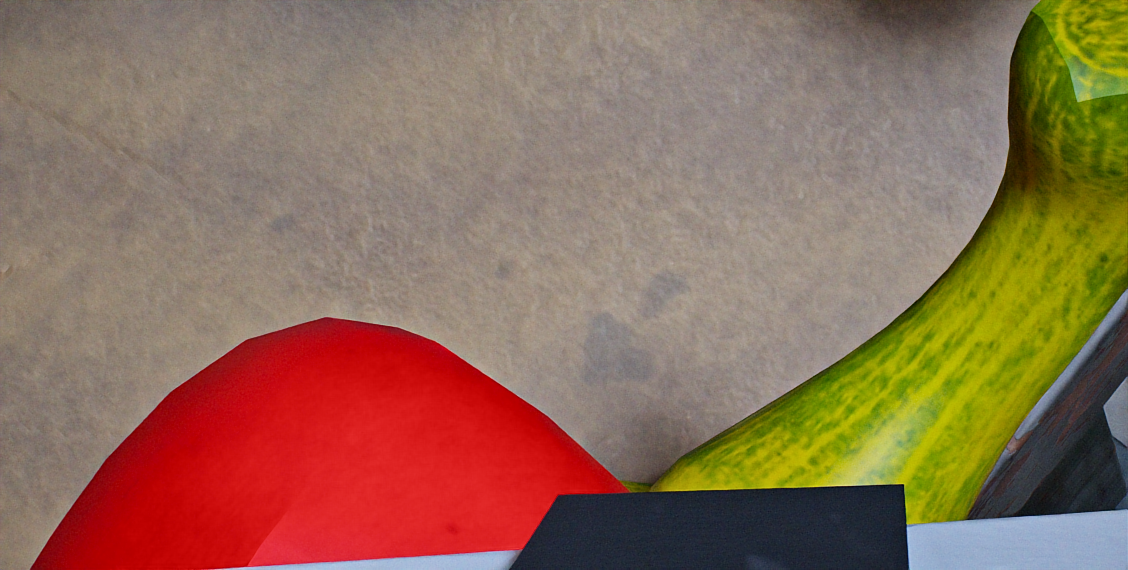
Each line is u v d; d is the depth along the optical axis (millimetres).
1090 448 809
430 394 131
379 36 270
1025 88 137
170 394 139
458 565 74
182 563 127
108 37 276
